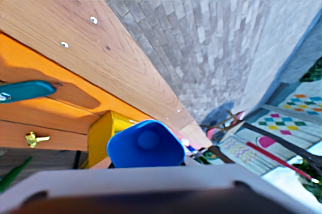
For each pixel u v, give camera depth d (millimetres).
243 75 2292
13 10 119
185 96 1877
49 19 135
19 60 176
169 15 903
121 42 186
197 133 831
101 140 239
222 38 1329
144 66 237
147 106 338
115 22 164
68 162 1722
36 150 1276
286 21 1648
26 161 1244
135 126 95
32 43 142
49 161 1510
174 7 878
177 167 51
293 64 2920
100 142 235
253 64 2145
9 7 117
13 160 1232
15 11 120
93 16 150
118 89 249
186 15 961
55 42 151
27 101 221
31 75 195
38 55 181
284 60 2711
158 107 368
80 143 382
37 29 136
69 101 259
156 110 375
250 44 1655
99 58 188
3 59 168
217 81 1994
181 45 1149
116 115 321
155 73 263
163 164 93
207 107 2654
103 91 280
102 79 216
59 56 163
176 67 1330
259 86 3294
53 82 218
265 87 3657
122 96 268
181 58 1269
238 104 3661
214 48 1387
